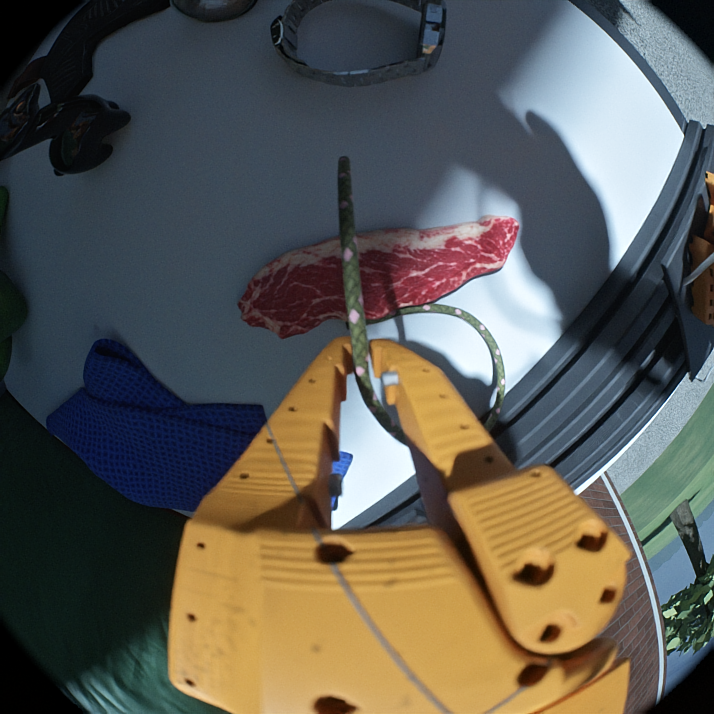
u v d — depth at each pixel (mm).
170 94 84
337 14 69
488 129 106
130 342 161
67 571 128
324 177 120
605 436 172
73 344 158
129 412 170
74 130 51
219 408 186
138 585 186
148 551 230
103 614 123
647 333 123
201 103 92
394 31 77
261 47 78
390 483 237
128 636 120
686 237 80
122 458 182
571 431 157
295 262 132
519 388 179
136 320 153
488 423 148
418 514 187
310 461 55
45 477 184
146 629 144
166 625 165
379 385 182
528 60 78
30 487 154
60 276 128
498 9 58
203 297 149
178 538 267
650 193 108
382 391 185
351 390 184
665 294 106
